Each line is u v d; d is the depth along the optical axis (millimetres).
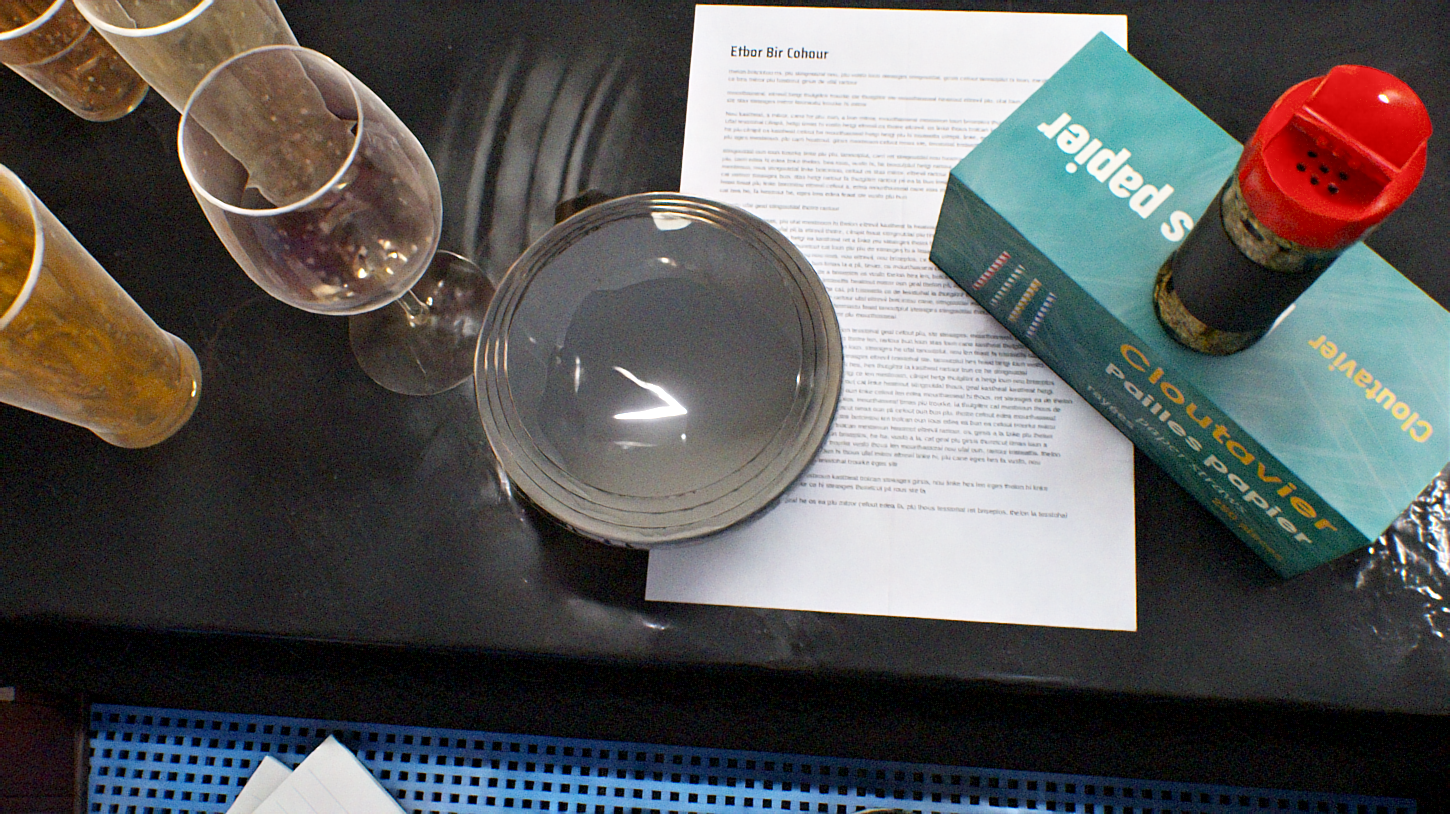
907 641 570
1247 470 517
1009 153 531
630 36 663
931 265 617
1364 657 555
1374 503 483
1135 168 526
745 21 660
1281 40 637
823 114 642
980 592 573
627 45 661
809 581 579
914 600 574
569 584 587
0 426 627
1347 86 381
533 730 727
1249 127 626
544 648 581
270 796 703
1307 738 698
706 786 704
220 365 628
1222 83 633
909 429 595
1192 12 645
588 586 586
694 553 586
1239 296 449
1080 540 576
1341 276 508
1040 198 525
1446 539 566
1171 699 567
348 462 610
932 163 631
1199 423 519
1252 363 501
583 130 650
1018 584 573
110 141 666
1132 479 582
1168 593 568
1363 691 551
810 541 584
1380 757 693
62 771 709
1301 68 633
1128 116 533
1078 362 568
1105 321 519
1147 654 561
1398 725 697
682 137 645
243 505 608
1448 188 610
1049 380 597
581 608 584
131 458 618
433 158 651
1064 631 566
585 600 584
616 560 589
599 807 714
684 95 651
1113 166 527
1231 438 508
